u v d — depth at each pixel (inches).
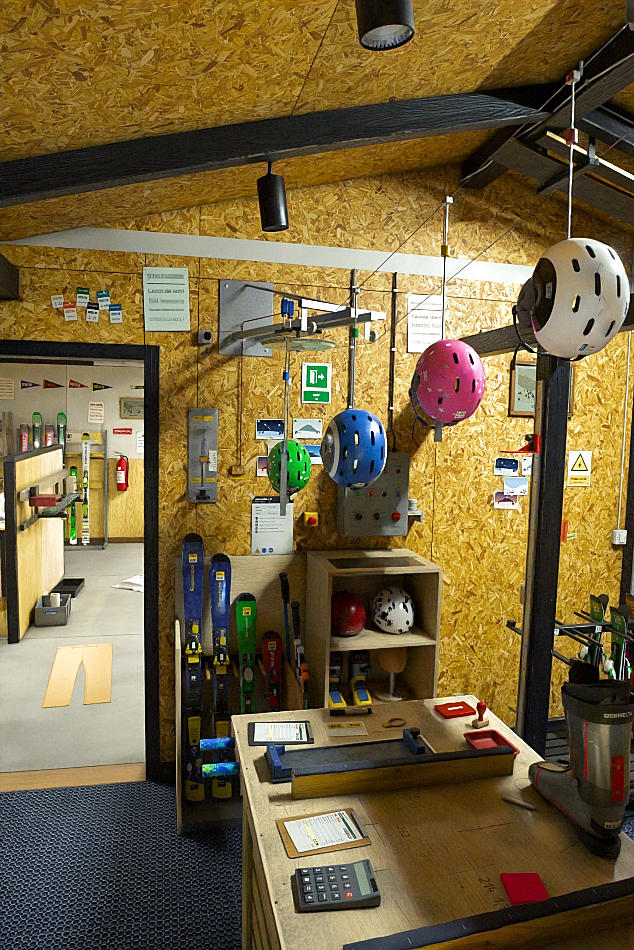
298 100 81.46
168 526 119.35
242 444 121.21
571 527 139.61
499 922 40.11
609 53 82.09
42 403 336.40
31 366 333.46
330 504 126.30
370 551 126.05
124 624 214.76
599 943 41.27
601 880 47.47
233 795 117.82
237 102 77.96
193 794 114.28
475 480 133.13
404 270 125.49
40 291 110.50
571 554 140.24
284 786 60.03
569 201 58.09
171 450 118.24
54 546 256.00
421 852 50.83
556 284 54.19
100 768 125.57
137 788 119.55
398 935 38.98
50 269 110.55
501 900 45.44
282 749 65.22
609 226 135.31
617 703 49.98
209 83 71.49
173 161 82.62
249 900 70.21
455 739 69.86
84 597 245.00
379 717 74.90
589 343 55.21
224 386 119.45
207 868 98.20
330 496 126.15
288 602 120.45
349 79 78.72
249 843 69.58
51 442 334.73
